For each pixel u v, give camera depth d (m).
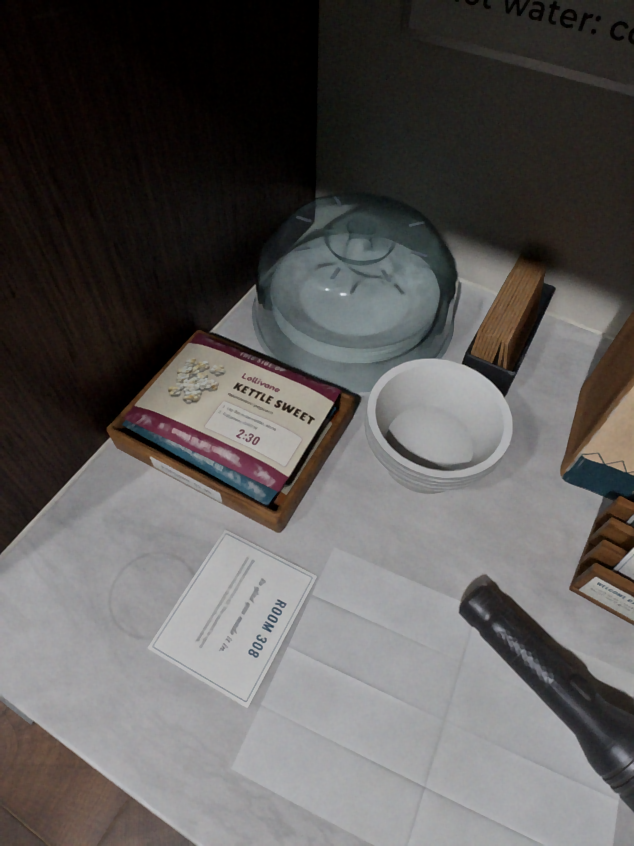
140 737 0.356
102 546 0.431
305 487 0.450
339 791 0.342
